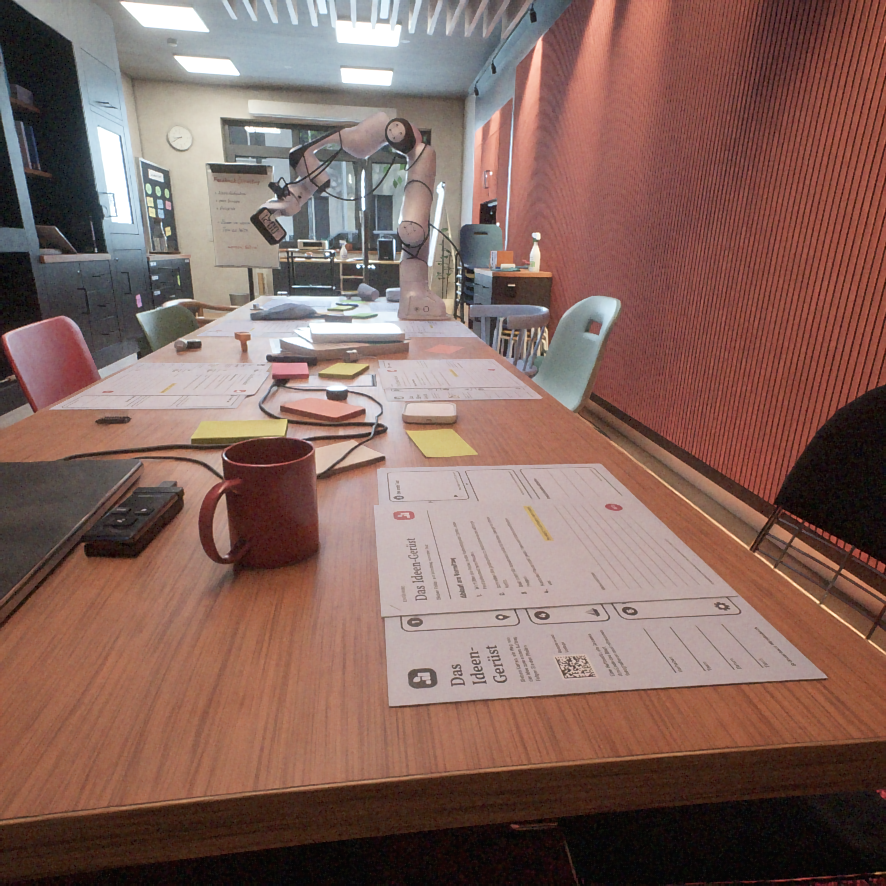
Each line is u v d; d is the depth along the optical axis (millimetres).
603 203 3438
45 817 305
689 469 2800
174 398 1094
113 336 3684
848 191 1734
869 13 1674
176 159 8315
